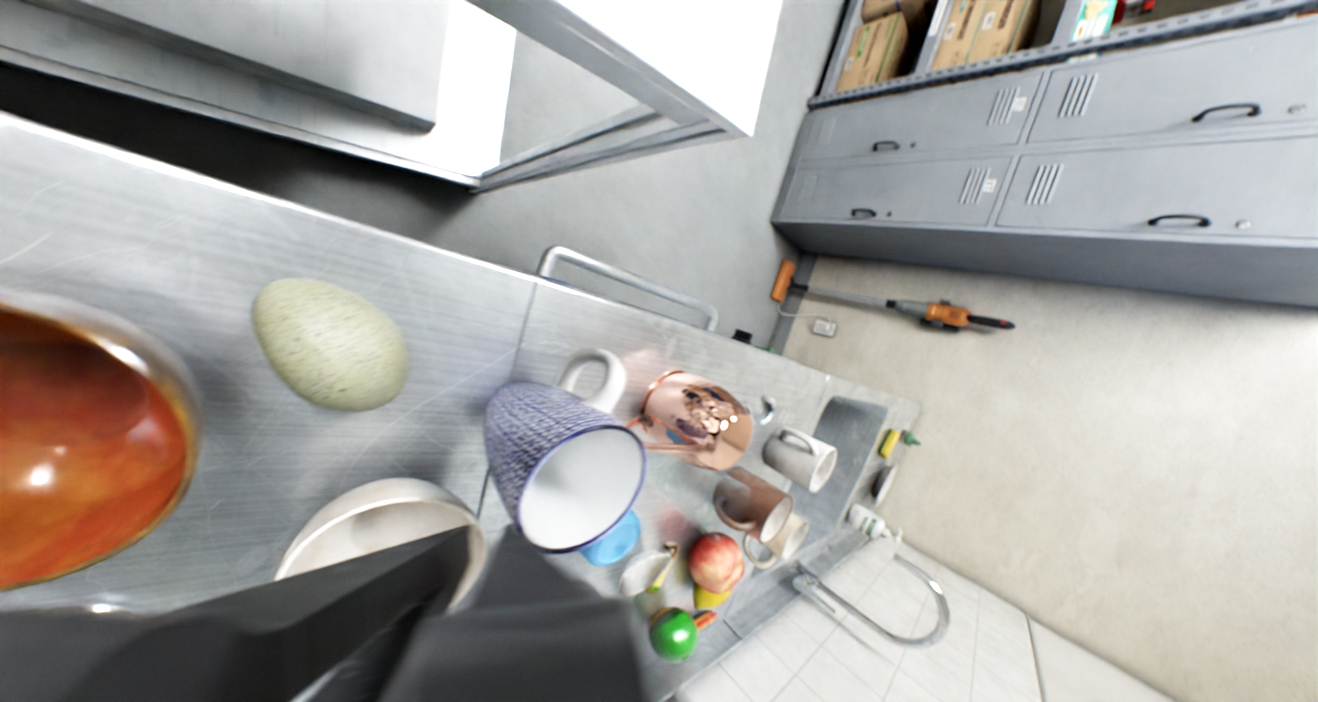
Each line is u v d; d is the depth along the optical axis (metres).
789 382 0.572
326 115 0.623
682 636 0.500
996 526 1.314
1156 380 1.058
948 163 1.236
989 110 1.155
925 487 1.513
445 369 0.239
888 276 1.740
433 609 0.069
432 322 0.225
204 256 0.150
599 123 0.421
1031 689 0.825
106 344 0.103
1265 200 0.725
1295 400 0.860
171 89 0.497
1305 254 0.698
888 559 1.336
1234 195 0.759
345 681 0.053
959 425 1.453
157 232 0.139
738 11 0.251
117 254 0.133
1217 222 0.775
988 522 1.334
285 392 0.186
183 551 0.176
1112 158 0.923
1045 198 1.027
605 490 0.240
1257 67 0.745
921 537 1.495
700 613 0.658
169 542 0.171
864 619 0.834
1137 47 1.152
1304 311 0.864
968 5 1.269
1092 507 1.129
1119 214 0.905
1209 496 0.949
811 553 1.089
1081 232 0.960
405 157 0.724
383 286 0.201
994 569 1.297
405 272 0.206
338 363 0.153
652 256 1.419
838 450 1.222
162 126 0.579
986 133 1.156
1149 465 1.047
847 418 1.214
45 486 0.127
